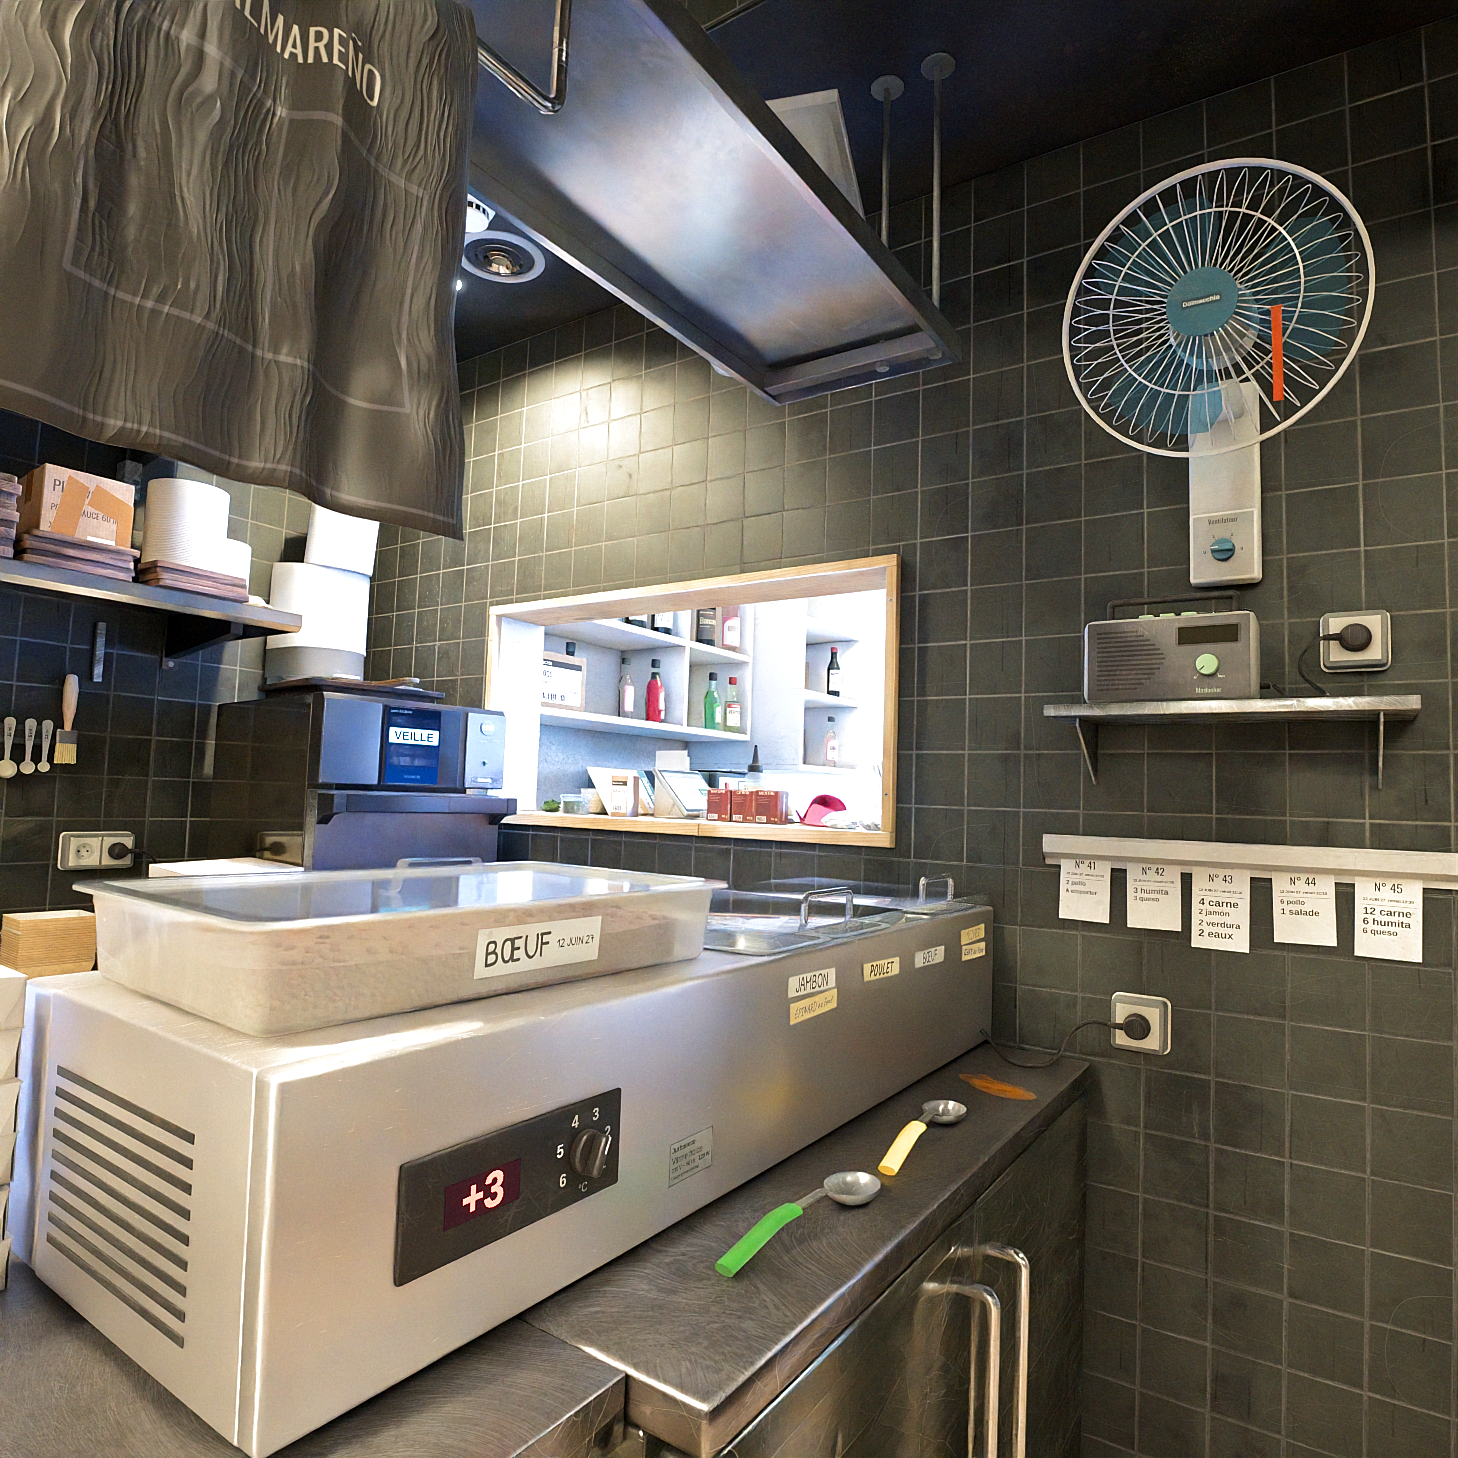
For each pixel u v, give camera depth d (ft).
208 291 1.550
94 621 7.114
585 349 7.593
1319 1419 4.240
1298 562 4.584
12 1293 2.305
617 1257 2.647
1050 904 5.144
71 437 6.987
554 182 3.697
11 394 1.345
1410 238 4.406
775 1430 2.246
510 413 8.061
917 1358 2.973
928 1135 3.721
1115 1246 4.809
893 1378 2.819
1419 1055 4.150
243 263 1.616
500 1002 2.460
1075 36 4.621
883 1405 2.758
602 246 4.129
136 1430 1.837
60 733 6.812
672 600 7.072
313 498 1.710
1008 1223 3.755
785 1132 3.315
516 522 7.902
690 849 6.585
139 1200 2.027
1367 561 4.417
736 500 6.596
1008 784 5.332
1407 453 4.355
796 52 4.803
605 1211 2.521
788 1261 2.658
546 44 2.996
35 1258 2.330
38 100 1.366
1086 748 4.854
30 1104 2.403
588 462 7.468
